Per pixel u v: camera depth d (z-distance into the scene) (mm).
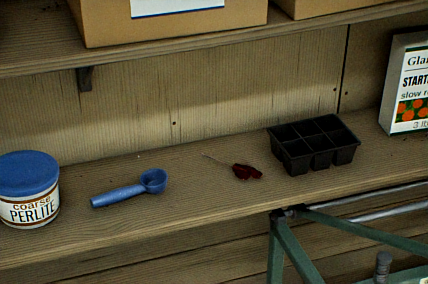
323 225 2036
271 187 1610
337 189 1615
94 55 1260
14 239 1477
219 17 1304
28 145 1610
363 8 1392
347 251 2135
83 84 1541
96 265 1850
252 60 1668
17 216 1472
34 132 1596
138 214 1538
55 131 1610
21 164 1494
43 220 1496
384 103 1756
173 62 1605
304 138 1653
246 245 1984
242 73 1680
